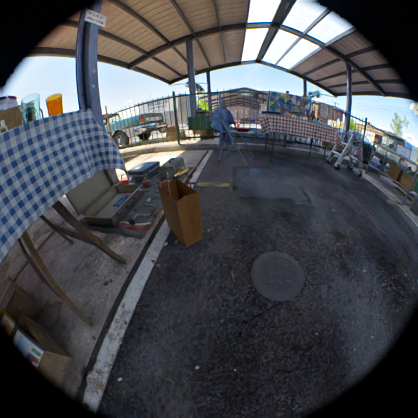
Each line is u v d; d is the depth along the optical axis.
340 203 1.023
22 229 0.156
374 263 0.452
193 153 2.601
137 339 0.366
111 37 1.606
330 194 1.168
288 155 2.431
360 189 1.254
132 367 0.259
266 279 0.580
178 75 7.066
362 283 0.398
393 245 0.470
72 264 0.637
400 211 0.741
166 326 0.428
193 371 0.275
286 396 0.129
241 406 0.136
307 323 0.362
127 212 1.084
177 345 0.363
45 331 0.216
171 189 0.825
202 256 0.727
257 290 0.541
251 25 2.302
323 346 0.252
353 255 0.560
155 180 1.604
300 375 0.187
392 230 0.583
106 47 2.044
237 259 0.695
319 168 1.855
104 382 0.163
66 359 0.163
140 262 0.699
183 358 0.319
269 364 0.266
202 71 7.334
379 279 0.356
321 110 1.736
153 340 0.372
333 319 0.329
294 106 1.861
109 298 0.504
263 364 0.271
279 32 2.488
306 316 0.389
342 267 0.525
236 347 0.348
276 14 1.330
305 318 0.383
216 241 0.809
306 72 5.211
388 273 0.345
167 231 0.899
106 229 0.918
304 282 0.525
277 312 0.440
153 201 1.210
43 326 0.239
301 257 0.647
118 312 0.454
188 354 0.333
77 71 0.678
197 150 2.810
